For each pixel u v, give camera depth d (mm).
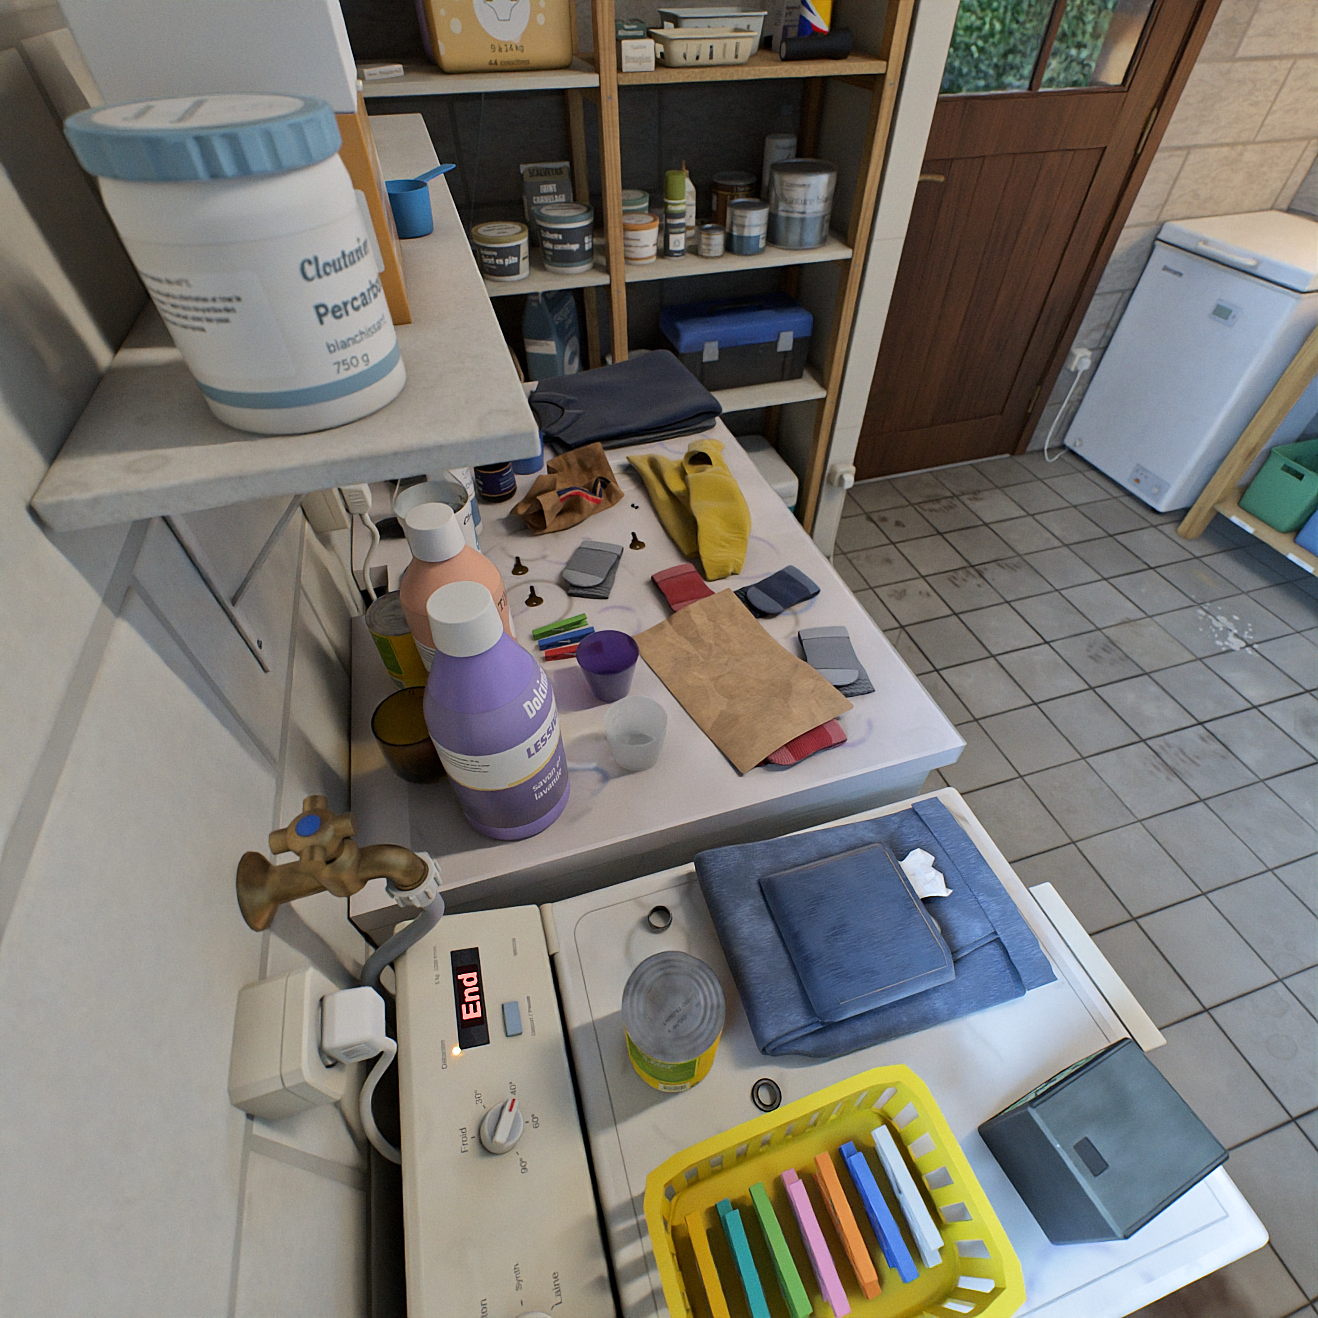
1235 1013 1382
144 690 372
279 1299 368
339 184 308
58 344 368
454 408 369
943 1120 460
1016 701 1949
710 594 890
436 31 1229
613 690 796
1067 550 2429
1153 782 1761
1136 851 1628
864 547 2443
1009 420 2736
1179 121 2074
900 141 1514
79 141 266
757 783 708
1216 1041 1347
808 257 1649
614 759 729
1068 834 1659
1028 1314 448
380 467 345
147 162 263
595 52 1280
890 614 2201
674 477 1041
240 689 497
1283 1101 1278
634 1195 491
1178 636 2129
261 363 320
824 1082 540
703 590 893
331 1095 400
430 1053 516
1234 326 2159
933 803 677
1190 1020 1373
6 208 349
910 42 1395
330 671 742
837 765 723
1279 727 1883
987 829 1669
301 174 289
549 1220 468
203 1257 314
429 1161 469
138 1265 273
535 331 1749
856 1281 458
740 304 1864
